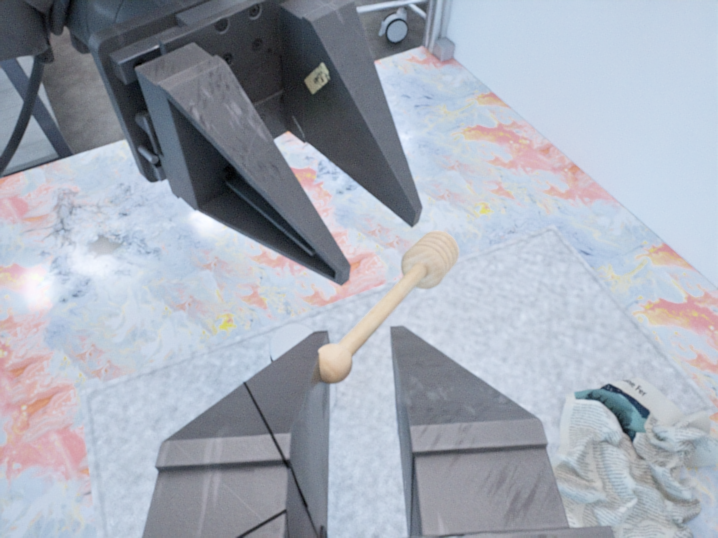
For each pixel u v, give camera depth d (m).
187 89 0.173
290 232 0.210
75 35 0.252
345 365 0.151
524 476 0.090
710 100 0.548
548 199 0.719
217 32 0.194
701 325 0.602
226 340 0.581
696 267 0.647
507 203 0.714
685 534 0.434
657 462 0.495
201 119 0.175
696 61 0.545
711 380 0.562
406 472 0.122
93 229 0.680
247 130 0.184
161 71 0.177
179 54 0.183
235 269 0.644
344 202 0.712
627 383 0.540
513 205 0.712
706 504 0.488
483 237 0.678
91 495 0.488
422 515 0.086
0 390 0.548
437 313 0.604
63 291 0.623
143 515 0.474
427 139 0.791
